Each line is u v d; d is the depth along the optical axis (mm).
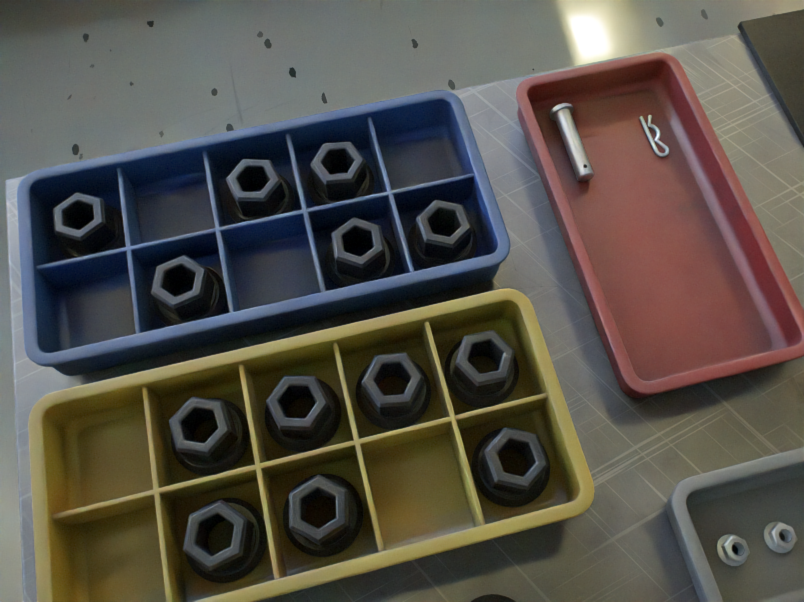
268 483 443
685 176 541
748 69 586
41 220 504
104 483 452
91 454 459
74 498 447
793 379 485
